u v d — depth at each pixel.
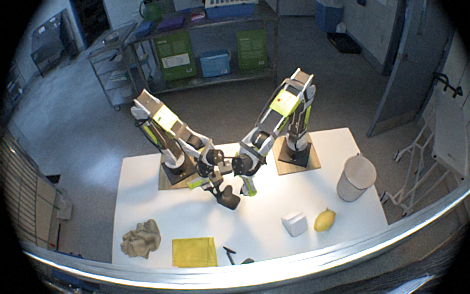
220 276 0.220
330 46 3.247
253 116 2.331
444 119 0.976
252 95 2.538
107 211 1.733
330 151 1.097
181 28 1.864
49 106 2.984
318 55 3.055
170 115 0.791
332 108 2.343
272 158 1.098
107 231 1.608
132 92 2.515
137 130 2.334
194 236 0.878
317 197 0.950
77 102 2.869
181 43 2.185
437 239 1.251
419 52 1.290
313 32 3.592
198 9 2.215
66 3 3.159
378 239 0.222
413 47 1.233
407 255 1.263
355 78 2.685
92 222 1.654
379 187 1.709
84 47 4.316
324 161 1.064
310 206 0.927
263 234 0.869
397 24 2.036
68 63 3.940
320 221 0.803
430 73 1.558
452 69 1.301
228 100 2.512
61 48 3.532
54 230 1.554
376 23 2.474
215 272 0.220
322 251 0.225
